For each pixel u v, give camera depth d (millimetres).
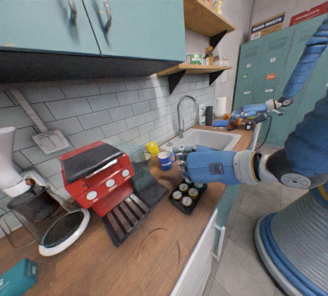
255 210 1169
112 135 645
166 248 314
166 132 980
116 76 557
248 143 737
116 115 635
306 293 603
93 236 375
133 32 322
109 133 630
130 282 268
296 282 633
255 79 1816
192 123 1266
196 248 340
